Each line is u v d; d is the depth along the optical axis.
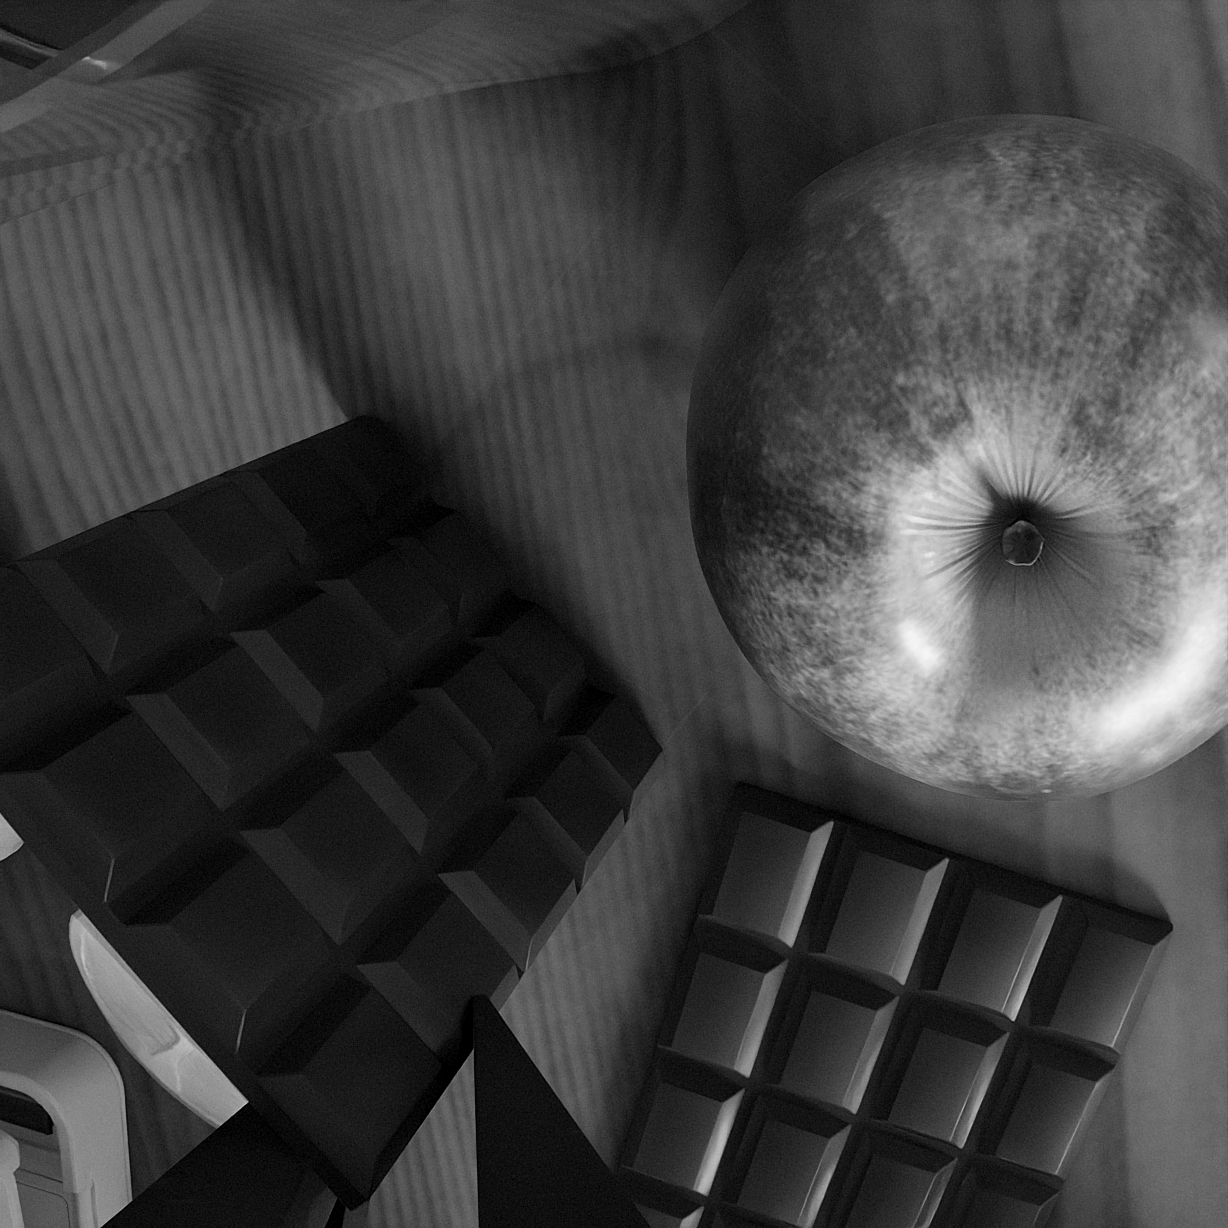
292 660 0.202
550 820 0.226
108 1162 0.309
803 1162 0.274
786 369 0.179
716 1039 0.272
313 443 0.247
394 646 0.225
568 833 0.226
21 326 0.279
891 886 0.258
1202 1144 0.262
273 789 0.188
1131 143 0.183
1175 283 0.167
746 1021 0.270
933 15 0.231
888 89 0.235
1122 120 0.227
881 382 0.172
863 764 0.261
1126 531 0.172
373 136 0.256
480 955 0.193
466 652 0.240
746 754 0.265
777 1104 0.275
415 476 0.261
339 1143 0.157
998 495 0.181
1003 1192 0.267
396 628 0.226
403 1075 0.168
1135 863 0.253
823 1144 0.272
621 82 0.244
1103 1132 0.265
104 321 0.275
